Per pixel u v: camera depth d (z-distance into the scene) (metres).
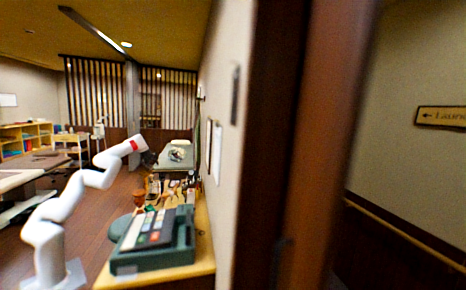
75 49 3.191
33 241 0.777
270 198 0.528
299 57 0.496
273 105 0.475
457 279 0.965
